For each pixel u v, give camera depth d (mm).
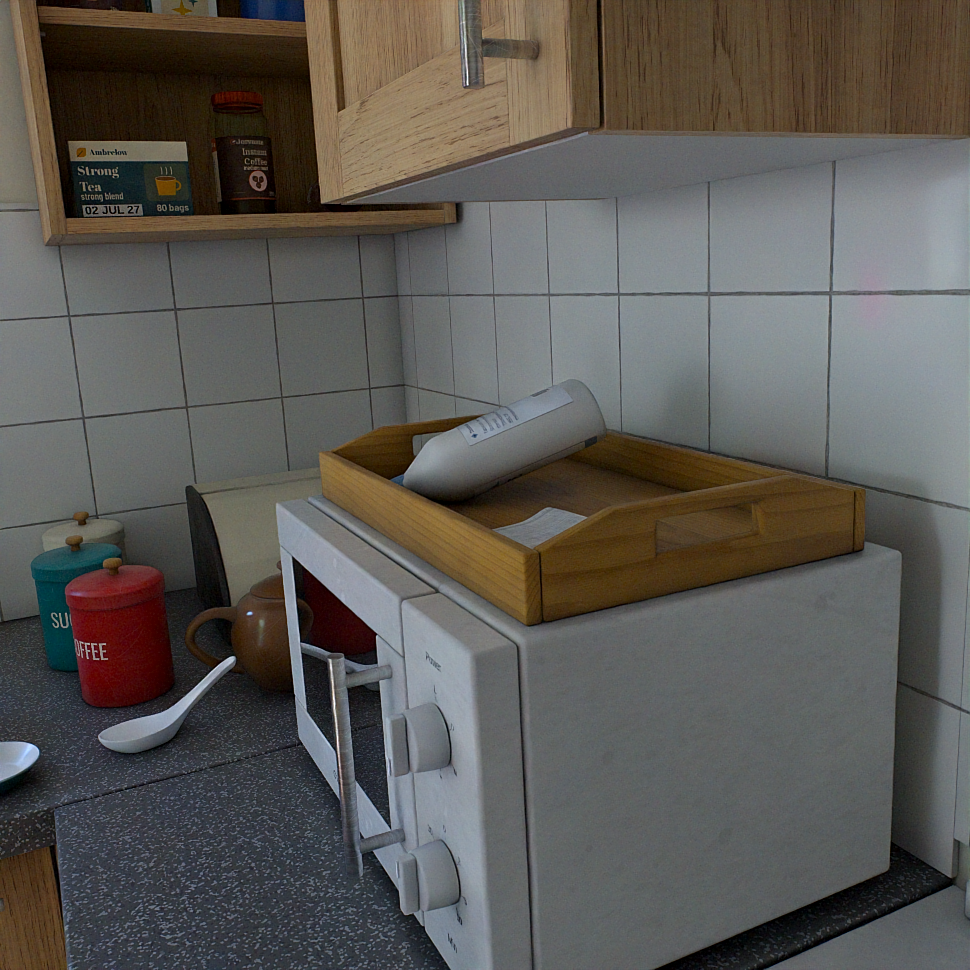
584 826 588
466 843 580
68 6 1187
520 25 529
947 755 719
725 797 636
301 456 1587
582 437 824
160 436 1485
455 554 648
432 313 1490
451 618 592
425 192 824
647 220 962
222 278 1485
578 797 582
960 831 718
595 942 608
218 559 1291
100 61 1290
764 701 637
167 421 1485
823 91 562
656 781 607
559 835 581
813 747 664
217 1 1399
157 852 823
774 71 544
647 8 503
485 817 557
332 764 864
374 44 747
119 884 782
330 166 859
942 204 659
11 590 1429
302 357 1560
